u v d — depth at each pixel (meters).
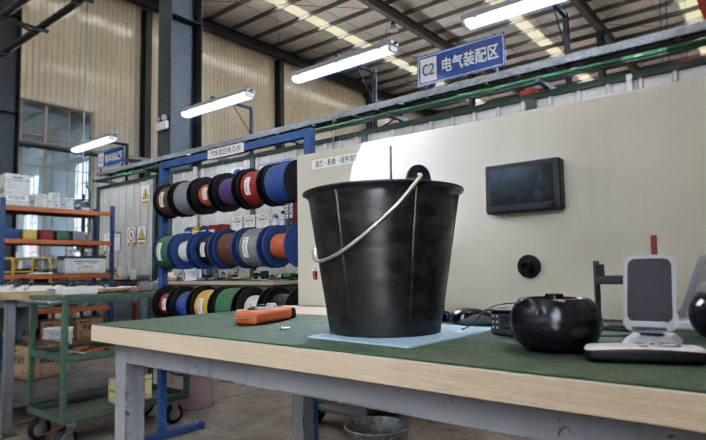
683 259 1.113
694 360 0.657
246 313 1.205
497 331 0.971
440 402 0.753
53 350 3.311
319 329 1.101
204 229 6.923
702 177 1.099
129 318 8.476
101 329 1.276
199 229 7.007
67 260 6.507
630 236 1.178
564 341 0.739
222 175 2.857
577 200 1.251
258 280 5.668
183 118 8.382
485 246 1.387
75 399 3.394
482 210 1.397
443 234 0.968
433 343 0.881
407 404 0.786
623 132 1.196
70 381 3.907
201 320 1.344
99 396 3.512
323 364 0.838
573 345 0.741
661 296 0.827
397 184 0.911
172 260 3.071
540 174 1.272
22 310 4.974
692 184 1.109
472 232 1.412
